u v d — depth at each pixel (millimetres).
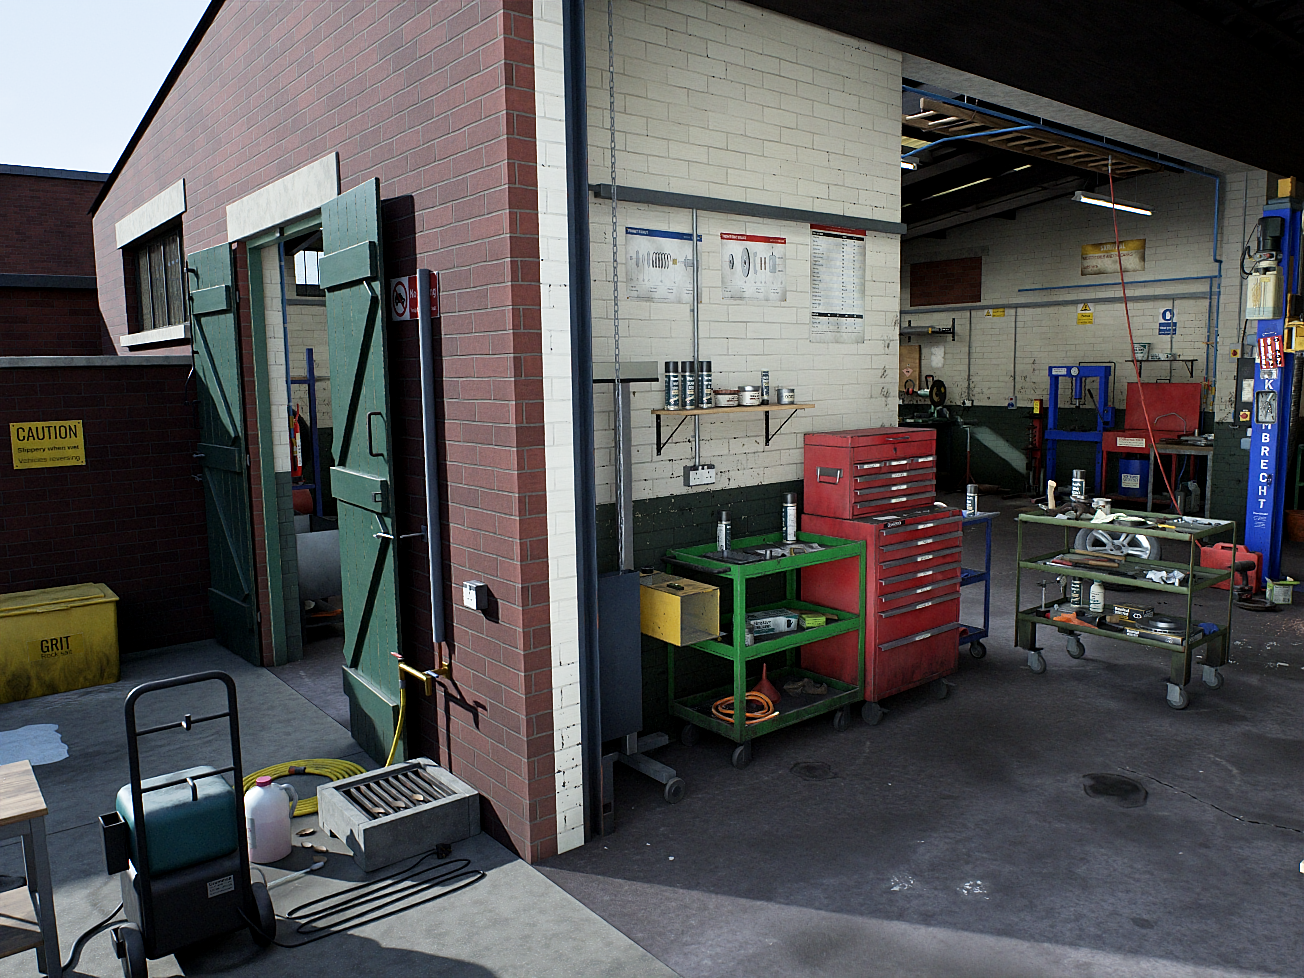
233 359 5297
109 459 5663
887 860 3262
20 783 2496
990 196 9787
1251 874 3109
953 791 3780
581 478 3329
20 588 5430
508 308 3054
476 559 3374
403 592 3889
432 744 3806
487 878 3187
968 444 12175
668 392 3977
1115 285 10940
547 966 2708
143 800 2664
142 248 7407
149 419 5781
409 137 3488
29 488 5417
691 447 4255
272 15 4490
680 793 3726
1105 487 10611
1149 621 4754
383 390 3644
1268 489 7016
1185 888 3038
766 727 4023
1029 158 9514
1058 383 11304
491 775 3437
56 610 4988
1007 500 11690
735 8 4195
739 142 4278
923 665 4627
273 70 4540
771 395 4542
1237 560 6878
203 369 5673
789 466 4662
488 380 3195
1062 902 2980
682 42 4027
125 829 2603
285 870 3249
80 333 9021
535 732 3237
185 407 5904
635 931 2873
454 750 3655
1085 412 11356
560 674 3281
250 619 5470
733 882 3141
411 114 3460
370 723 4135
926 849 3330
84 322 9034
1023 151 7684
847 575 4446
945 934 2827
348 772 4021
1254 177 8189
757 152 4351
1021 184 9512
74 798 3813
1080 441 11436
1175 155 7586
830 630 4229
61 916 2970
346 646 4248
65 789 3897
